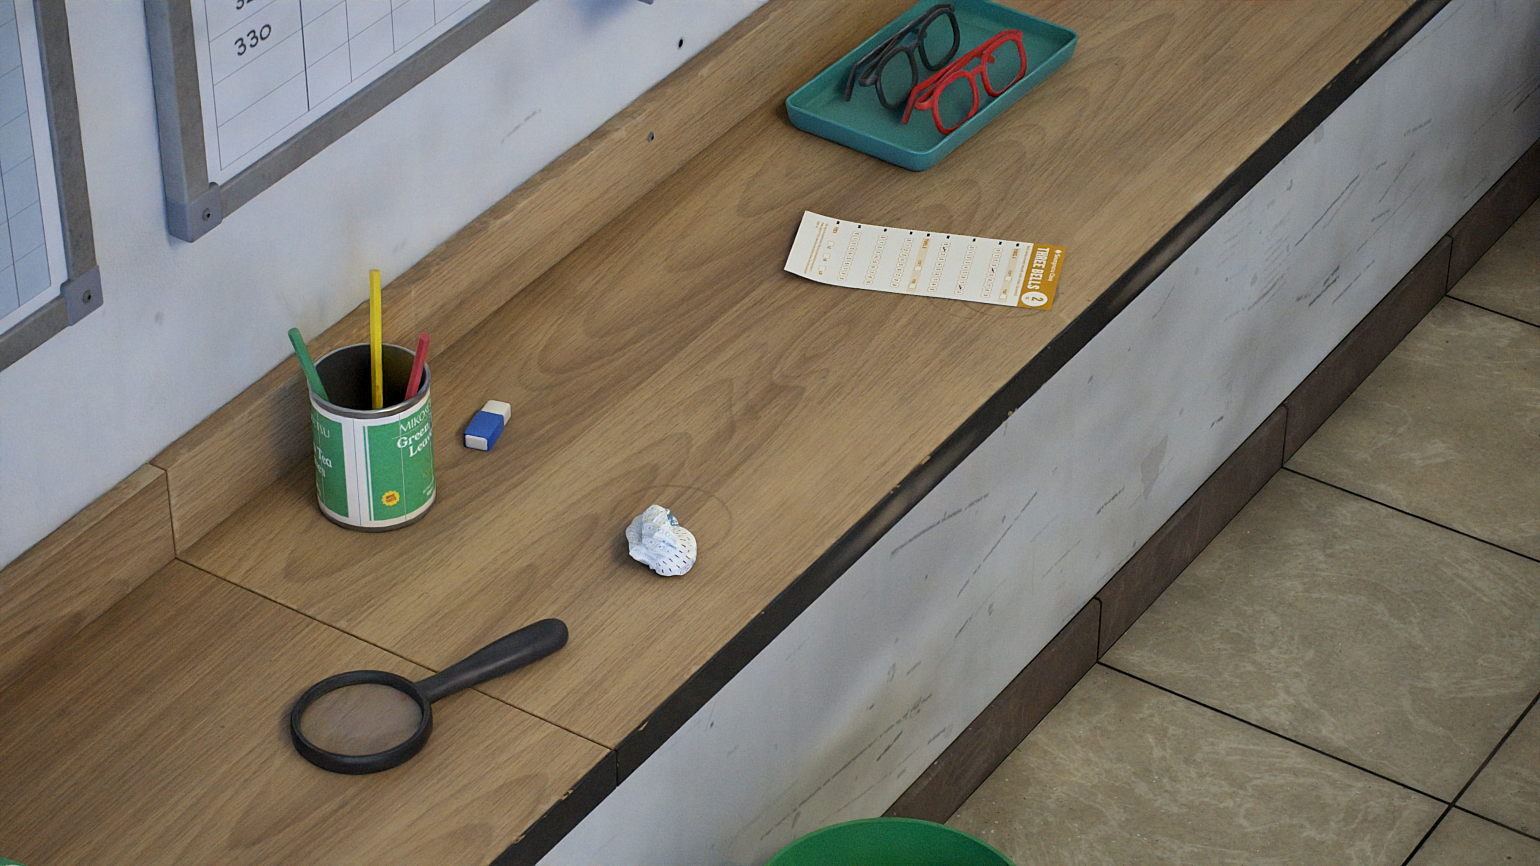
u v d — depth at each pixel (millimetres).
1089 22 3064
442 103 2625
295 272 2546
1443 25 4226
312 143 2478
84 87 2300
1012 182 2875
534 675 2414
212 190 2403
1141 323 3792
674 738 3239
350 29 2478
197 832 2297
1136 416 3861
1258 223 3964
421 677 2412
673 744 3241
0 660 2388
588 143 2784
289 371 2555
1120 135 2928
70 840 2292
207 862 2276
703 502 2558
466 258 2681
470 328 2716
